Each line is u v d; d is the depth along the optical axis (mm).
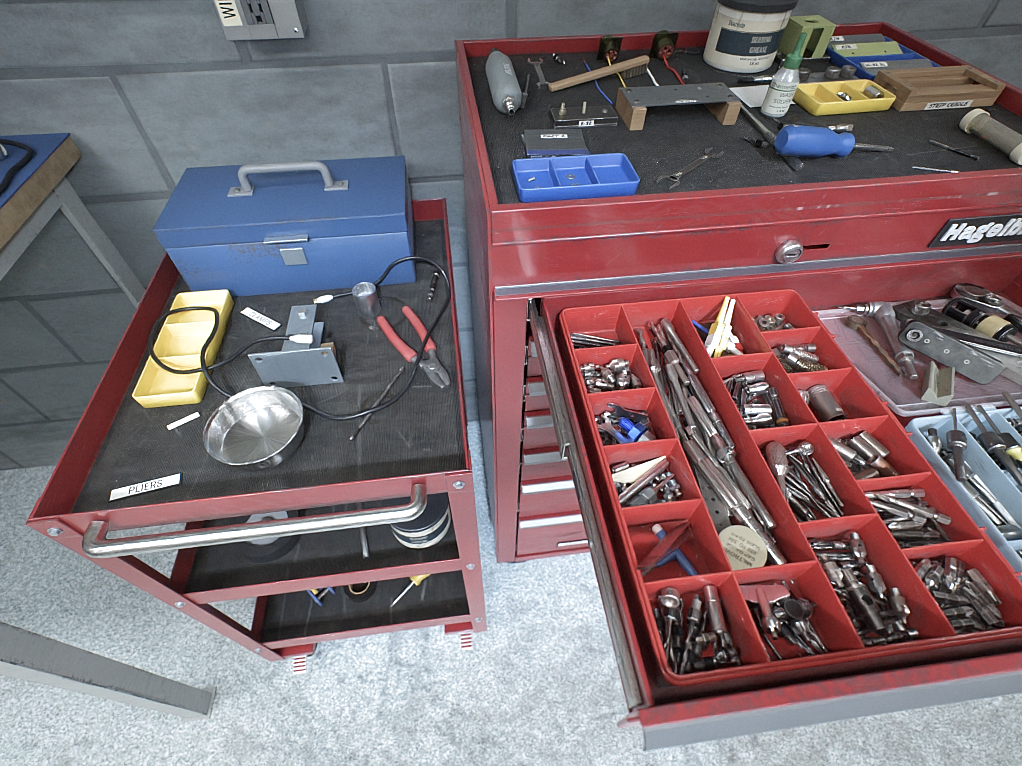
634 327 564
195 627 1174
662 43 714
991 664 299
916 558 387
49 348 1123
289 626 991
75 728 1051
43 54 719
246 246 715
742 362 498
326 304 770
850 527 399
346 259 753
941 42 864
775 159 544
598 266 505
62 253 953
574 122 587
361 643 1152
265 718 1061
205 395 656
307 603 1019
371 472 584
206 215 702
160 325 740
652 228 478
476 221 621
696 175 522
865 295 583
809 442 445
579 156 516
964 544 373
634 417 474
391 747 1029
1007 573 357
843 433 457
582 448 401
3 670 656
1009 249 552
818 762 1016
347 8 721
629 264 508
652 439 446
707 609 362
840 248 529
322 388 664
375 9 726
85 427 587
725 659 340
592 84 677
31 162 727
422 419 632
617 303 541
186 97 780
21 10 680
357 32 744
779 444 441
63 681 730
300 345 644
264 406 629
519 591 1226
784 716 285
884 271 556
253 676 1110
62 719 1061
